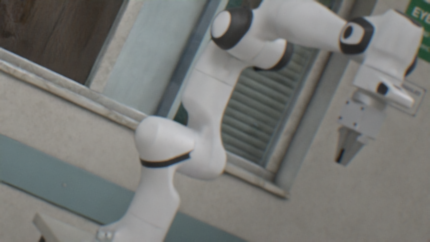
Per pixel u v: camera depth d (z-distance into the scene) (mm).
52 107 3960
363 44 2346
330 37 2574
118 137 4029
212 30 2733
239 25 2685
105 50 4145
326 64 4346
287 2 2621
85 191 4003
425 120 4314
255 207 4183
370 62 2316
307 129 4278
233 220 4167
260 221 4194
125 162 4045
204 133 2807
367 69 2313
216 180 4135
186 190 4111
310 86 4340
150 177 2789
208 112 2787
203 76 2794
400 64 2300
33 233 3991
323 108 4238
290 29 2590
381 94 2269
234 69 2793
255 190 4176
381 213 4310
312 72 4336
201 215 4135
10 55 4049
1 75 3905
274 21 2638
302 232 4239
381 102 2311
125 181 4052
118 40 4139
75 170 3987
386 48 2301
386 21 2327
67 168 3979
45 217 3060
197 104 2788
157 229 2788
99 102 4146
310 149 4212
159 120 2780
